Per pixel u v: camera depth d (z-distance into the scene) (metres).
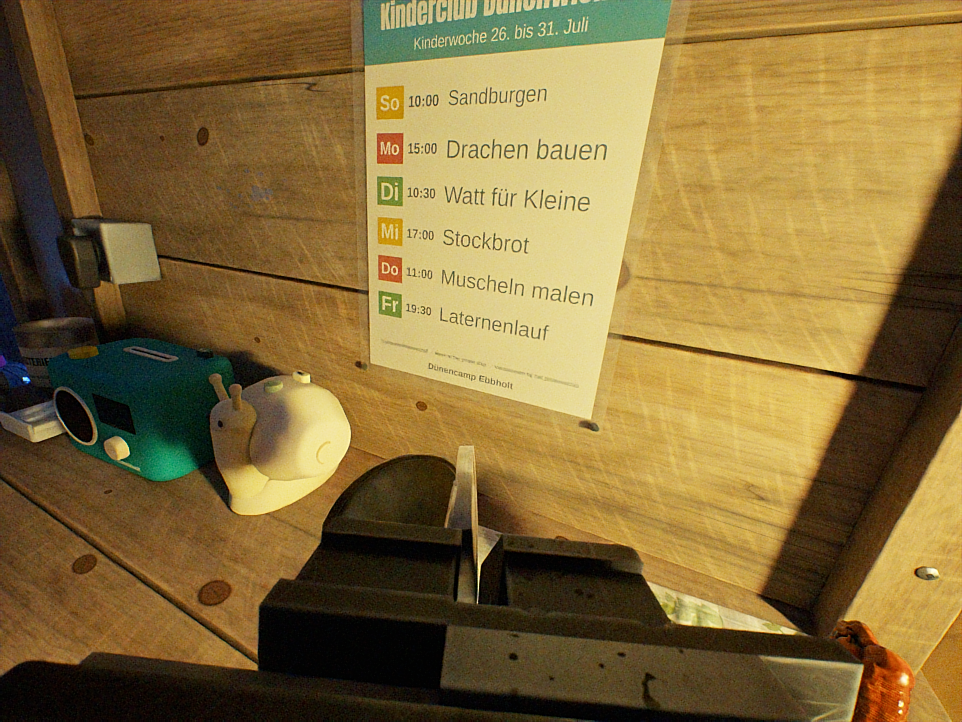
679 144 0.222
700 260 0.233
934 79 0.175
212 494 0.331
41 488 0.322
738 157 0.212
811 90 0.193
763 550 0.266
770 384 0.236
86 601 0.236
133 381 0.312
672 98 0.217
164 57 0.367
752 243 0.220
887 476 0.219
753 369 0.238
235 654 0.215
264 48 0.318
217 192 0.388
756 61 0.198
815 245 0.209
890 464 0.218
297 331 0.397
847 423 0.226
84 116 0.444
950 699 0.310
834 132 0.194
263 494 0.310
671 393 0.262
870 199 0.195
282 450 0.291
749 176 0.213
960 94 0.173
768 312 0.227
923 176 0.185
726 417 0.252
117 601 0.237
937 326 0.198
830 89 0.190
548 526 0.325
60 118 0.433
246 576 0.261
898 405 0.213
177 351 0.380
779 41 0.193
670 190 0.230
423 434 0.365
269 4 0.305
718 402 0.251
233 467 0.291
